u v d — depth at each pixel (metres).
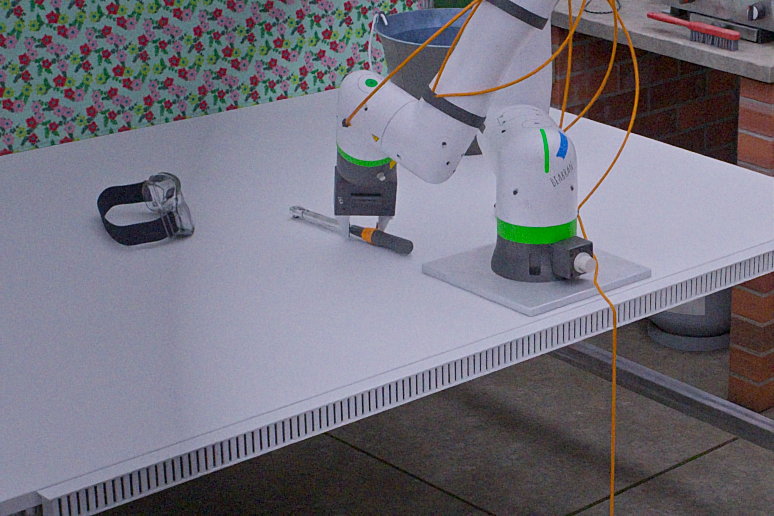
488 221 3.563
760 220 3.625
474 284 3.227
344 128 3.197
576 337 3.174
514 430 4.460
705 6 4.493
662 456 4.363
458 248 3.426
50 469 2.596
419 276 3.293
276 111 4.155
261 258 3.344
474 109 3.126
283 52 4.209
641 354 4.894
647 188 3.775
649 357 4.878
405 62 3.029
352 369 2.927
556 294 3.199
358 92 3.161
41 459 2.622
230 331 3.045
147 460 2.635
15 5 3.739
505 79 3.313
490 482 4.216
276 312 3.123
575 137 4.069
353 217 3.555
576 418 4.531
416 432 4.433
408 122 3.136
